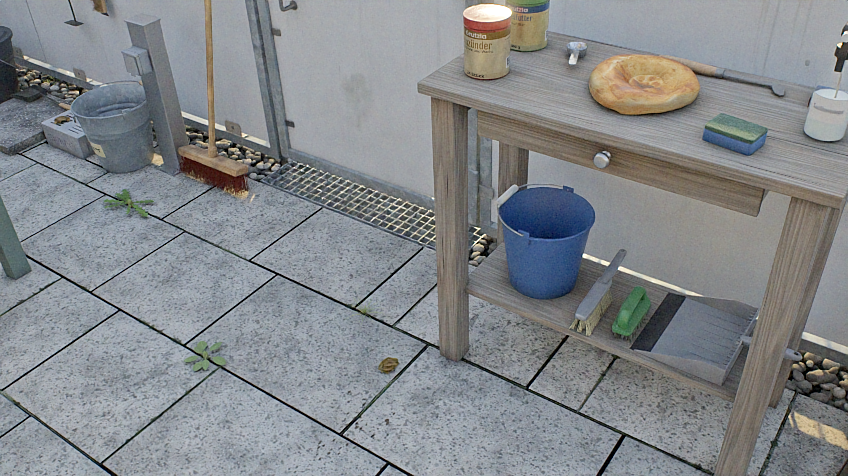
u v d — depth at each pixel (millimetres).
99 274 2561
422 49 2378
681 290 2273
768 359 1569
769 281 1479
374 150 2728
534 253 1903
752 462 1870
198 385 2151
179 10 2951
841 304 1986
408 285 2452
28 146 3272
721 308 1938
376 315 2345
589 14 1991
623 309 1843
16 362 2245
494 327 2283
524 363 2163
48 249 2684
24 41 3766
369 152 2748
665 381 2089
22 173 3104
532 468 1884
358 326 2310
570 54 1782
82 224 2799
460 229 1932
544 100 1622
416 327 2297
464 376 2133
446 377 2133
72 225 2796
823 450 1890
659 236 2205
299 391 2113
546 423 1992
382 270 2519
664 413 2002
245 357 2225
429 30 2326
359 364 2185
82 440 2006
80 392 2141
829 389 2047
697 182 1485
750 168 1381
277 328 2317
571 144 1609
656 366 1806
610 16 1960
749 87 1633
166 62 2848
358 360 2198
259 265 2579
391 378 2138
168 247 2664
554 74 1720
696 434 1944
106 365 2221
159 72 2836
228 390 2125
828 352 2073
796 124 1500
